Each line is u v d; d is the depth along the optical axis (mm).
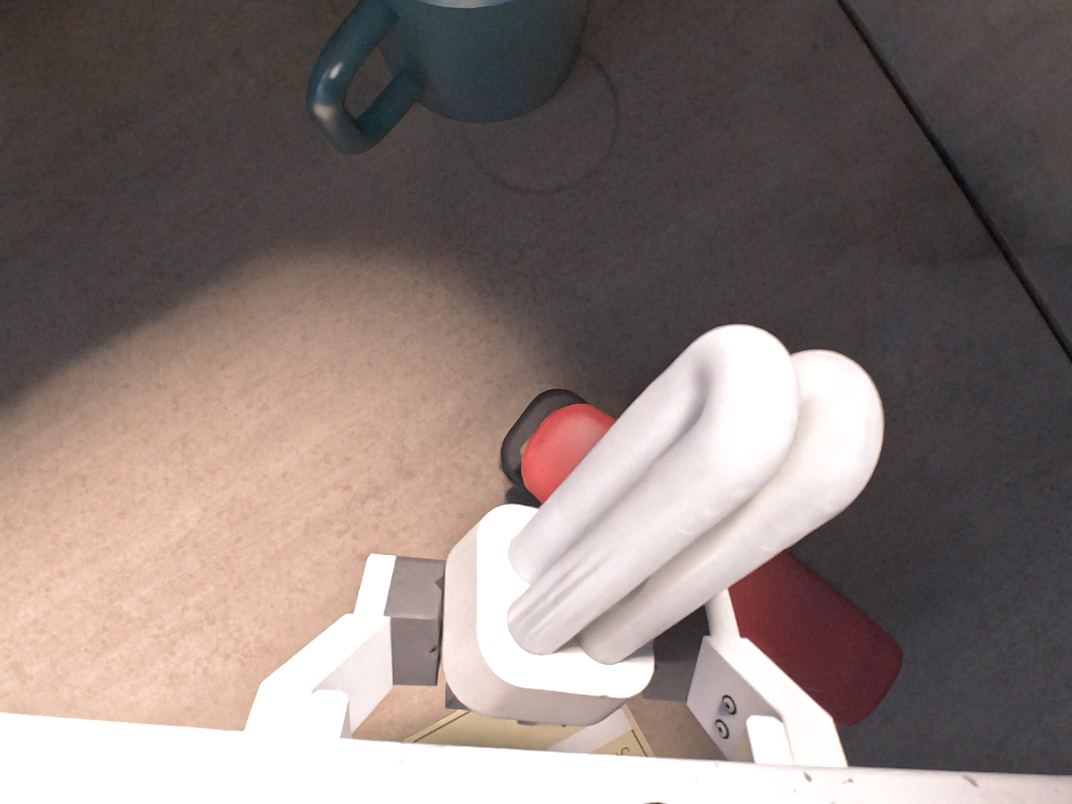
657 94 311
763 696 133
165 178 309
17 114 310
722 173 310
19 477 307
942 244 310
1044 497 308
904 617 307
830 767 115
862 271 310
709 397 96
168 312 308
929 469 308
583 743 304
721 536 109
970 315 310
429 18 224
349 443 308
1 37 310
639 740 305
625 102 311
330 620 306
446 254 309
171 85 310
